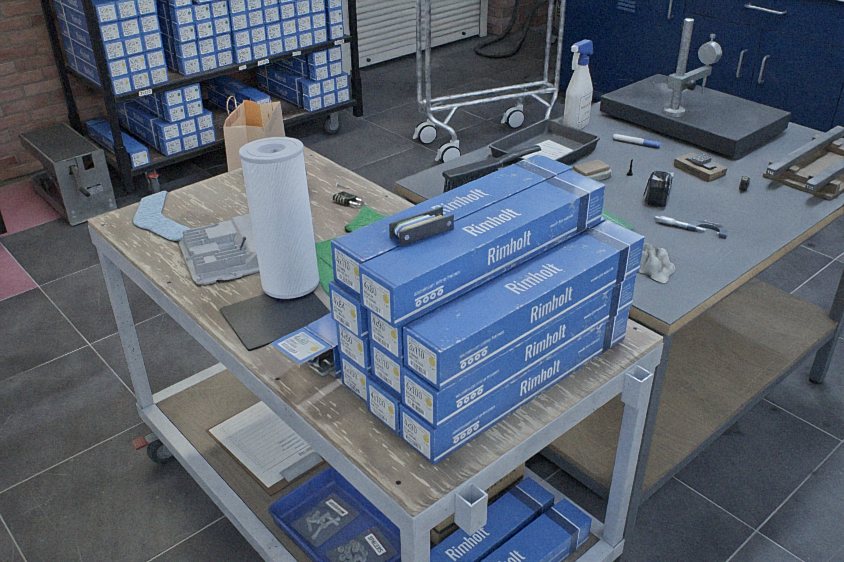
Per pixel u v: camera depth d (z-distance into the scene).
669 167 2.194
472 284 1.322
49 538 2.161
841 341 2.849
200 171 4.042
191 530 2.182
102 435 2.487
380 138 4.360
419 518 1.243
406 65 5.358
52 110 3.976
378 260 1.259
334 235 1.922
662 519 2.200
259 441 2.187
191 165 4.098
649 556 2.100
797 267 3.255
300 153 1.573
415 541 1.273
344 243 1.303
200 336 1.666
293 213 1.605
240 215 2.008
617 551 1.910
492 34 5.922
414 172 4.008
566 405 1.423
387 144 4.293
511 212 1.385
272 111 3.831
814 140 2.204
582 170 2.105
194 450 2.166
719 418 2.156
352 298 1.305
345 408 1.419
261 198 1.578
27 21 3.735
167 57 3.721
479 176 2.064
